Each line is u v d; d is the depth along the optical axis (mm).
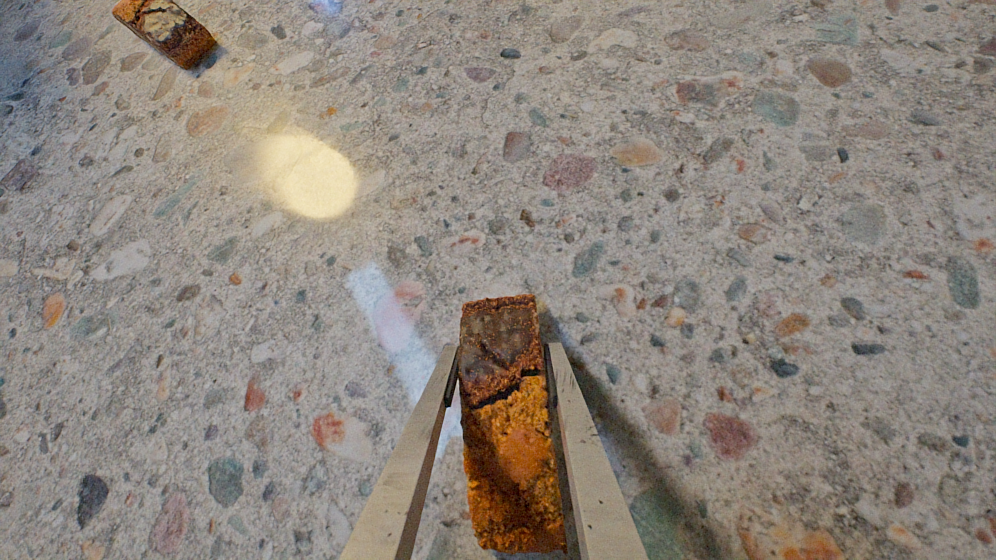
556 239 166
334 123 214
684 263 153
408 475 84
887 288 137
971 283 133
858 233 146
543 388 120
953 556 110
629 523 70
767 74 177
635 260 157
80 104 261
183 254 199
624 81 190
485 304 146
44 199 232
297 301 177
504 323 136
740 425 130
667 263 154
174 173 221
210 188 212
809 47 179
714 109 175
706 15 196
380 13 241
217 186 212
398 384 155
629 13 205
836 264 143
